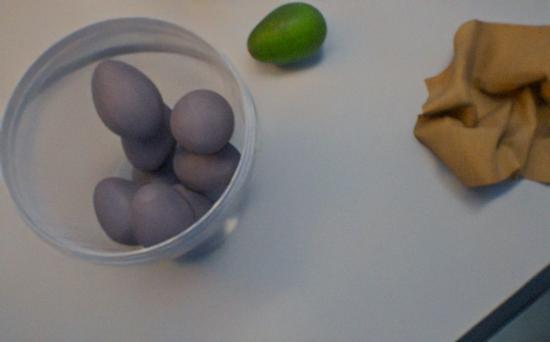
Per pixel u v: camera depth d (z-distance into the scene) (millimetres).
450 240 532
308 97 585
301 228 540
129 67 418
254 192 553
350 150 564
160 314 518
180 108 408
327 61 598
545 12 610
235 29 614
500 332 1107
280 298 519
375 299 516
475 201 544
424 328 507
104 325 516
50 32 619
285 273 526
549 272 1257
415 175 554
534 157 552
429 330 506
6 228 548
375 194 549
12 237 545
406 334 506
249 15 619
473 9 613
